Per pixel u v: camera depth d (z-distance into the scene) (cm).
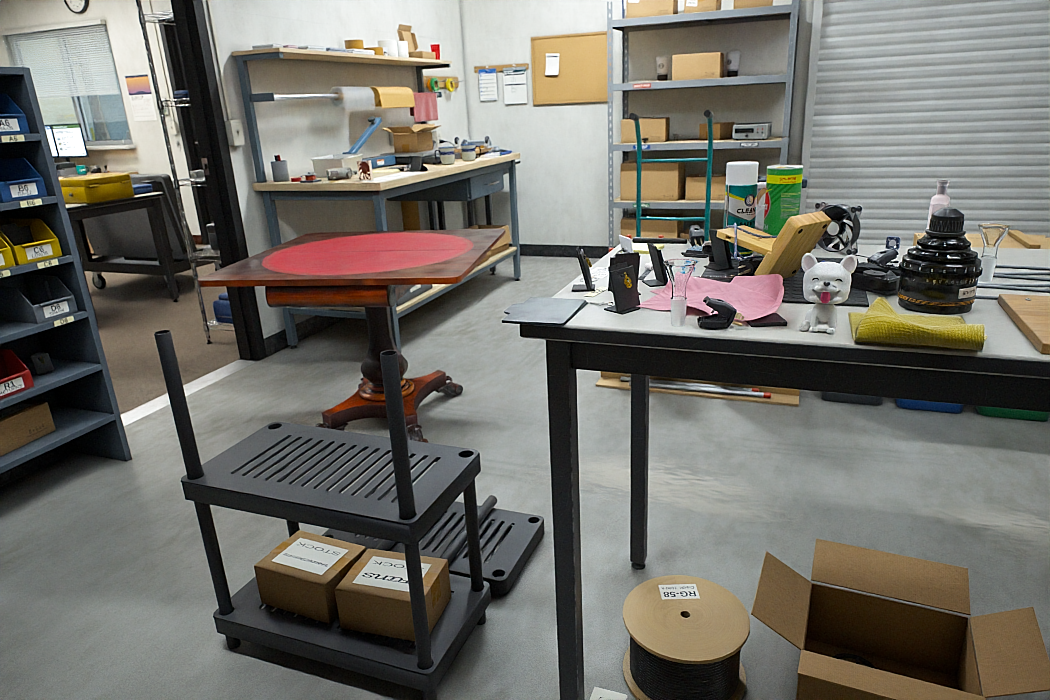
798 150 496.7
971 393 93.9
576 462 121.3
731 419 279.9
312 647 158.1
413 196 448.1
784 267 122.8
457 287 504.1
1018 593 177.6
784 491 227.8
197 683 161.6
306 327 406.5
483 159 442.6
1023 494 219.9
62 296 247.9
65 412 265.7
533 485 238.5
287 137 379.8
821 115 480.7
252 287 363.6
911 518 210.4
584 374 333.0
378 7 447.9
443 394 317.6
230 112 339.7
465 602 168.5
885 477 233.1
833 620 160.7
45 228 239.4
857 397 286.8
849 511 215.4
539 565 197.1
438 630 159.9
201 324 443.4
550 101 546.5
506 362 353.2
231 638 170.6
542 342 380.1
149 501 240.0
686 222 540.9
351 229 440.0
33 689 162.2
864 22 455.2
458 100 558.3
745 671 157.7
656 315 109.9
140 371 365.2
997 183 455.5
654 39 506.4
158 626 180.4
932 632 151.7
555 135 555.0
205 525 159.9
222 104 336.3
